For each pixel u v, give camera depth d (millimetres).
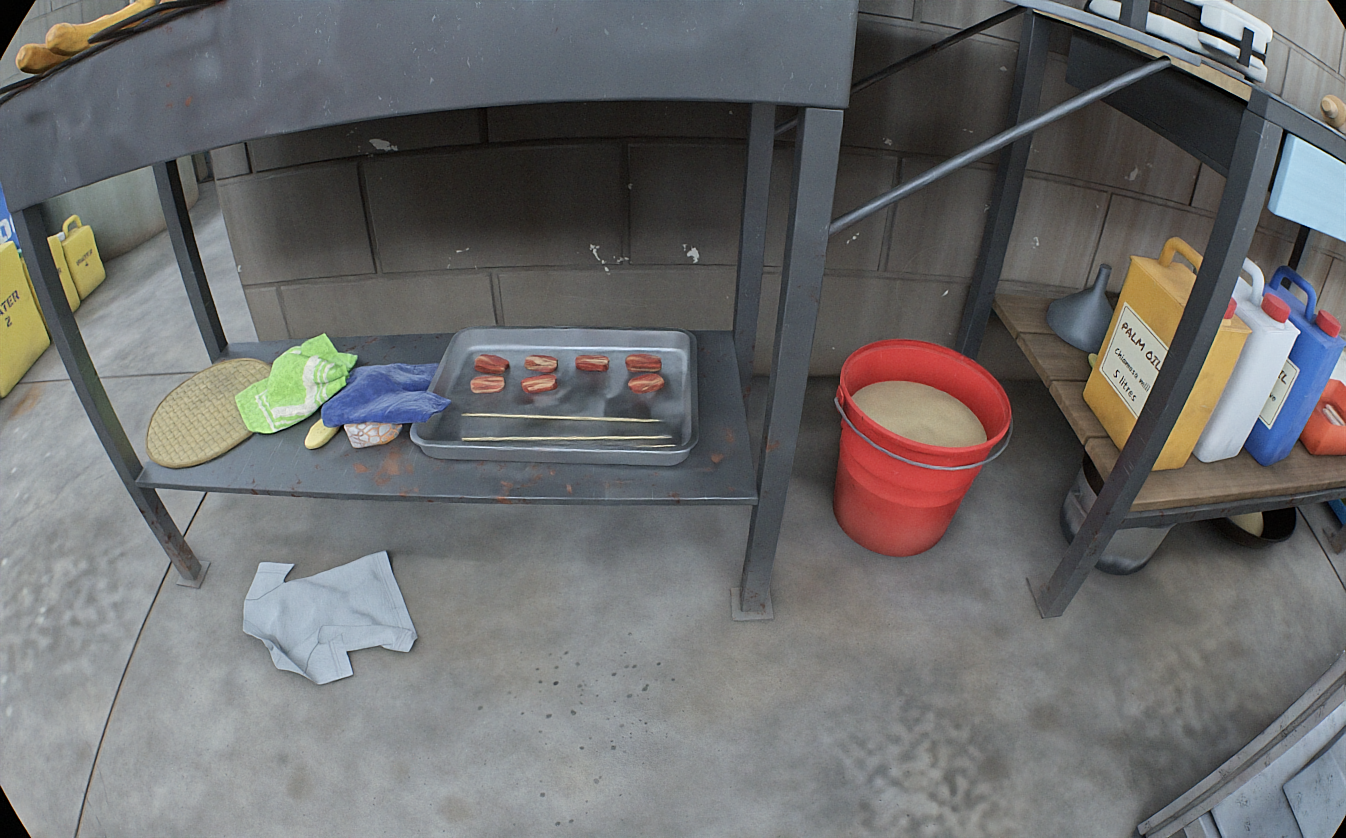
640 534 1042
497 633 893
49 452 1098
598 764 754
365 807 673
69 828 511
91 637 773
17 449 1094
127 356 1400
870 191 1109
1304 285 717
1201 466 824
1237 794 506
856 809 707
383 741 748
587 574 980
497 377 926
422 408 817
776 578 983
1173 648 844
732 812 709
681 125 1032
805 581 979
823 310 1262
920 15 904
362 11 425
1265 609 875
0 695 624
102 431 689
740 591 943
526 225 1134
